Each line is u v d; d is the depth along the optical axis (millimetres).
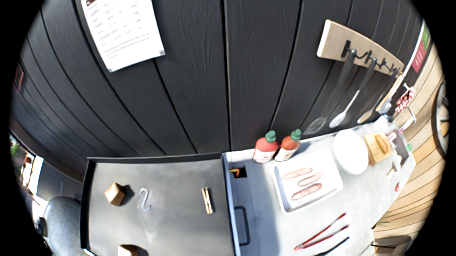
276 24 192
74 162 603
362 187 382
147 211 286
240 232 363
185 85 283
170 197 321
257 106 366
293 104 377
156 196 319
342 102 398
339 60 232
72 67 152
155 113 336
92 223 209
